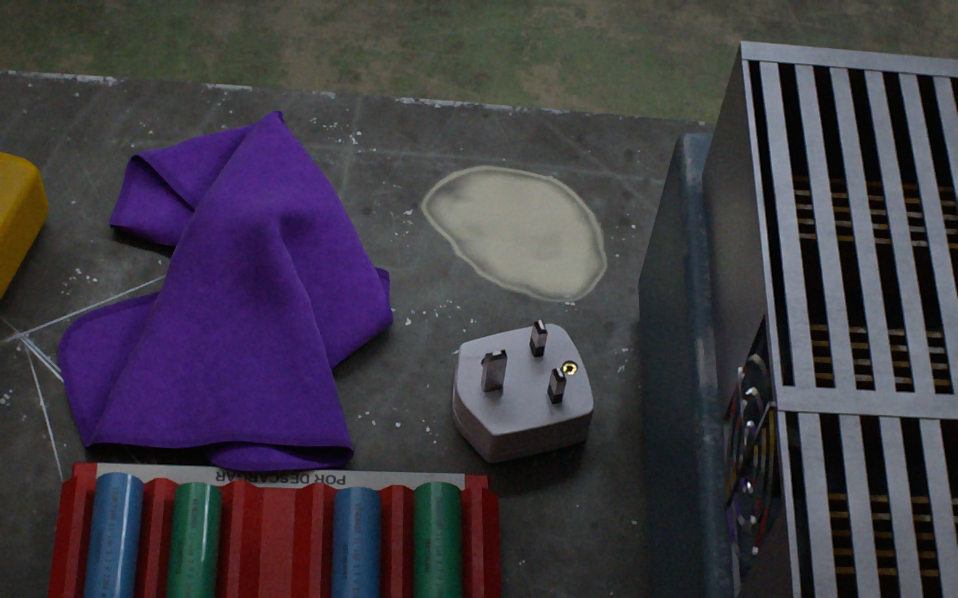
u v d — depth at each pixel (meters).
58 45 1.818
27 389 0.648
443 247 0.702
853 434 0.455
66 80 0.741
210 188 0.683
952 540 0.438
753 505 0.479
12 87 0.736
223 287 0.661
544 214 0.716
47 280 0.678
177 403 0.639
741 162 0.526
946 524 0.441
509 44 1.865
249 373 0.644
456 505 0.607
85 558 0.595
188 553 0.585
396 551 0.604
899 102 0.556
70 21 1.840
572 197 0.723
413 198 0.716
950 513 0.443
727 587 0.503
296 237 0.672
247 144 0.701
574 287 0.695
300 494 0.620
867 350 0.511
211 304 0.658
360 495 0.603
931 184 0.509
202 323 0.656
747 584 0.481
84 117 0.729
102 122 0.728
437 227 0.708
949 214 0.550
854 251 0.539
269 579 0.601
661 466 0.598
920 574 0.467
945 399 0.463
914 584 0.430
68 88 0.738
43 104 0.732
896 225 0.498
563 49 1.867
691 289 0.567
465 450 0.647
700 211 0.585
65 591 0.585
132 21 1.846
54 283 0.678
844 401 0.460
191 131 0.729
